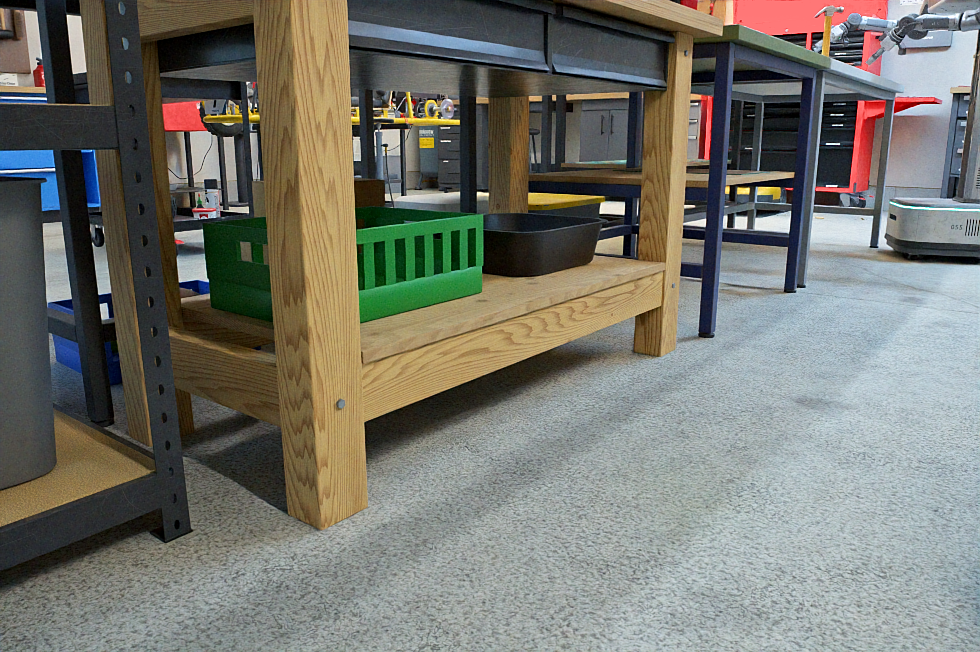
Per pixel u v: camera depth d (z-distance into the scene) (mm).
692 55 1888
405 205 2560
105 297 1867
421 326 1166
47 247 3825
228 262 1234
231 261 1228
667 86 1677
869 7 5494
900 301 2471
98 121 837
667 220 1753
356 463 1050
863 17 3725
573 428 1382
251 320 1208
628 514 1062
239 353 1084
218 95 3445
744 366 1758
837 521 1035
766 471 1196
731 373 1705
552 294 1407
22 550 838
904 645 773
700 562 938
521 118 2009
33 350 905
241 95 3494
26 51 5034
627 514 1062
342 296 983
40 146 792
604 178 2112
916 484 1144
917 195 5571
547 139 3369
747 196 5236
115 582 892
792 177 2517
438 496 1118
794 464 1221
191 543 983
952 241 3217
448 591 880
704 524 1032
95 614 829
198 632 802
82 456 1013
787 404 1502
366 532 1014
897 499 1096
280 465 1225
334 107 925
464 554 960
